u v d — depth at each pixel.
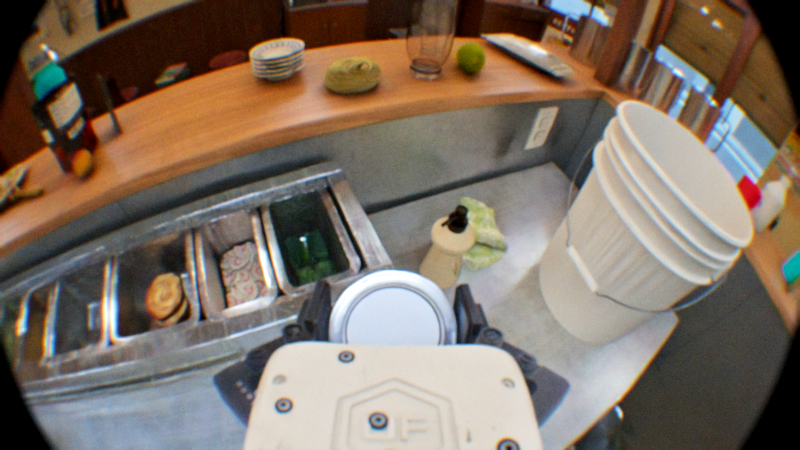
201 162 0.386
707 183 0.380
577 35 0.762
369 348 0.119
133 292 0.376
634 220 0.331
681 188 0.444
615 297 0.399
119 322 0.304
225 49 2.089
